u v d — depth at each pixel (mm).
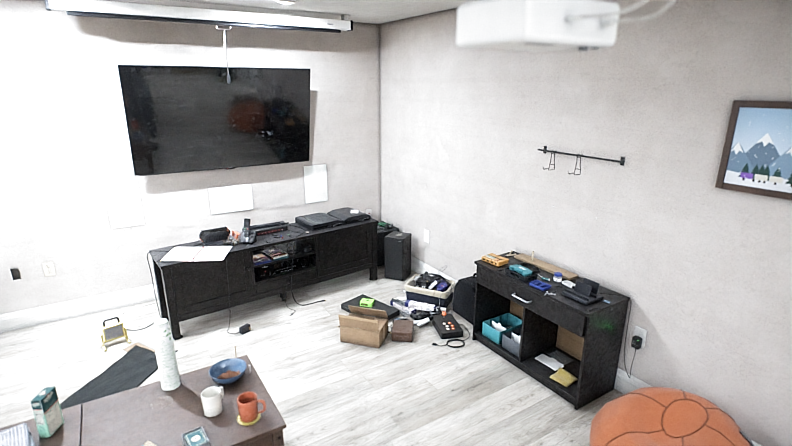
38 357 3106
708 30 2101
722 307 2229
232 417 1922
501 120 3273
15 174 3239
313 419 2536
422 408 2624
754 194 2047
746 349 2168
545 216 3068
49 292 3525
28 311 3476
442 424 2501
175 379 2098
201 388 2105
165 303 3544
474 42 1012
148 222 3774
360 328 3211
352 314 3417
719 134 2127
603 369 2662
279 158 4128
